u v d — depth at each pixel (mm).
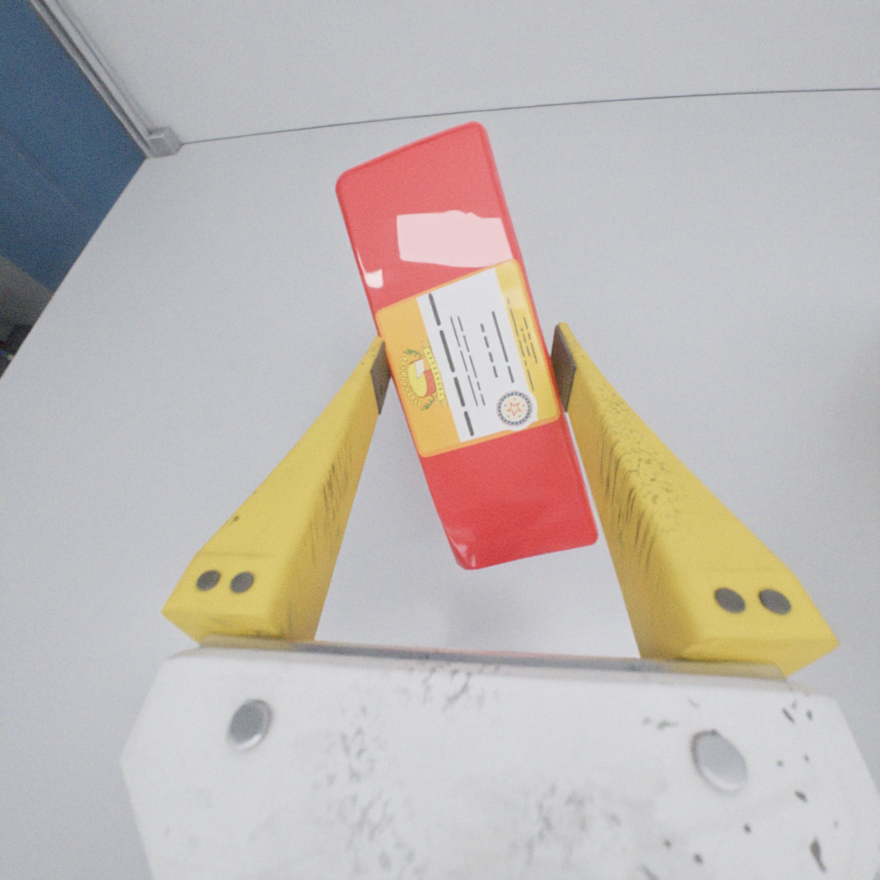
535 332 141
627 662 63
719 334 306
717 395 287
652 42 390
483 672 53
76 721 271
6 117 694
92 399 394
